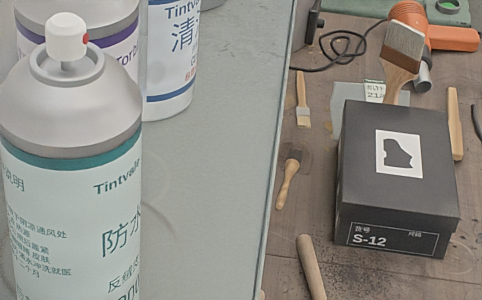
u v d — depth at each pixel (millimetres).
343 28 2011
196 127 651
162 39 605
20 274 442
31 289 440
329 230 1505
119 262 435
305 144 1679
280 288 1396
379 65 1906
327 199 1565
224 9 783
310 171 1619
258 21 772
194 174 611
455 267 1461
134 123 390
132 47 475
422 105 1805
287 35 758
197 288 532
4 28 855
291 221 1515
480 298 1413
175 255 551
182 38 615
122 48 466
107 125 379
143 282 532
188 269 543
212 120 659
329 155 1659
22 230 416
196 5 614
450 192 1445
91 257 420
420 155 1514
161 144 633
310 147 1673
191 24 617
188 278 538
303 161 1640
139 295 524
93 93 376
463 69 1920
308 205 1549
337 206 1510
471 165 1669
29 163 383
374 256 1466
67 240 410
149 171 610
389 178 1461
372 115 1591
